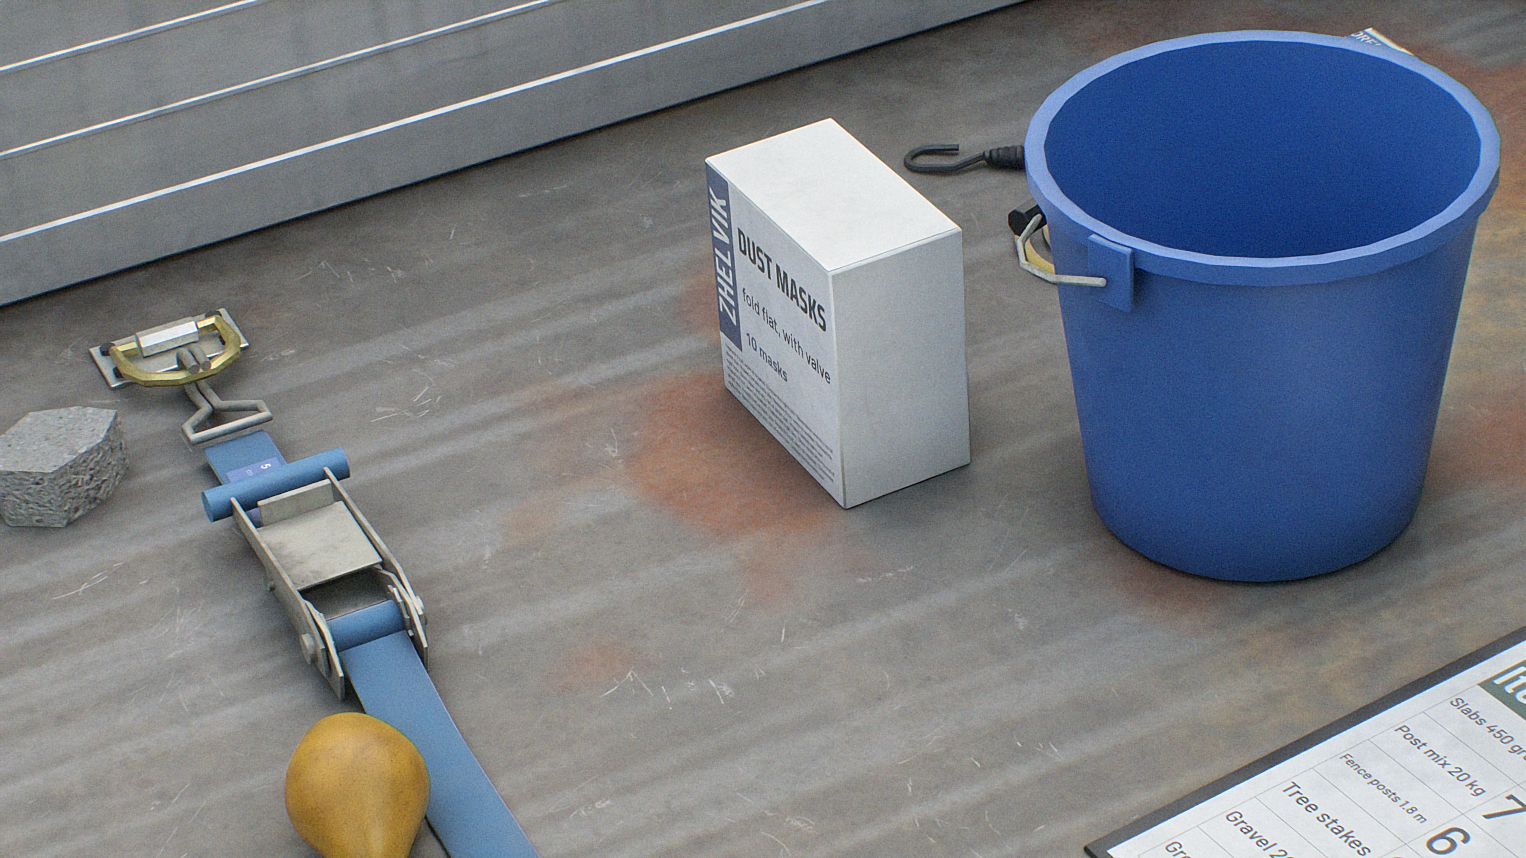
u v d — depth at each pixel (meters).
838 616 1.592
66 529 1.697
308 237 1.923
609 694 1.555
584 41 1.963
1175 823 1.447
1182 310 1.486
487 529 1.671
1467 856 1.417
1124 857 1.432
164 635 1.617
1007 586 1.602
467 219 1.927
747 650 1.575
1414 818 1.439
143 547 1.679
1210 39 1.626
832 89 2.025
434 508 1.689
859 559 1.628
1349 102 1.621
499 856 1.462
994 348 1.775
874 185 1.648
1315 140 1.639
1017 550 1.625
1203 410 1.520
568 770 1.511
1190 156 1.650
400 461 1.726
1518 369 1.723
